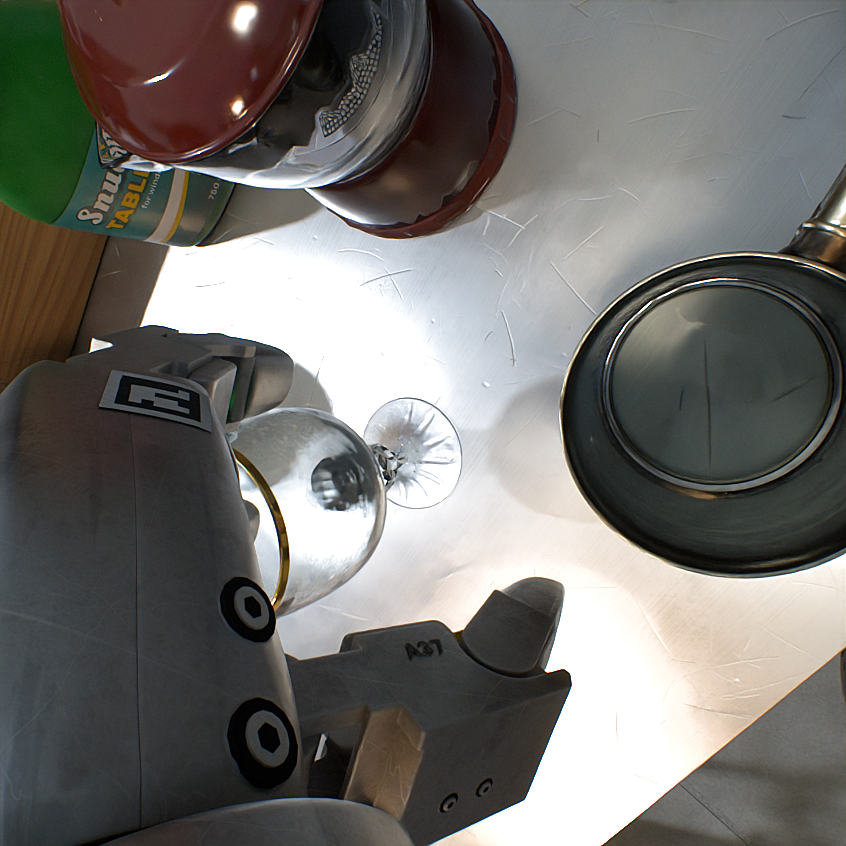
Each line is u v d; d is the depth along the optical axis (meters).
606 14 0.249
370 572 0.349
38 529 0.059
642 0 0.242
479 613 0.113
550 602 0.127
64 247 0.396
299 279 0.344
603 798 0.298
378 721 0.081
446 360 0.307
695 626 0.266
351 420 0.340
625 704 0.286
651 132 0.247
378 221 0.281
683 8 0.235
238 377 0.163
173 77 0.157
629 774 0.290
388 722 0.082
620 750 0.291
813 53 0.218
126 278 0.416
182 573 0.063
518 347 0.287
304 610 0.378
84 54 0.171
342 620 0.364
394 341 0.320
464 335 0.300
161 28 0.155
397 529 0.336
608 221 0.260
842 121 0.216
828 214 0.126
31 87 0.242
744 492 0.230
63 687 0.050
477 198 0.283
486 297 0.292
